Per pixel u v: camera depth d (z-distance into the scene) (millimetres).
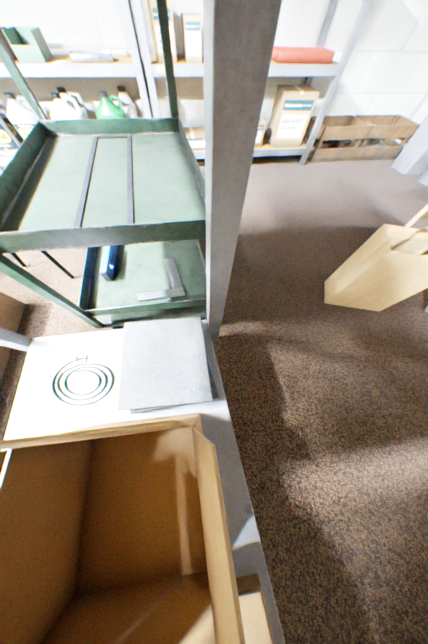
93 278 700
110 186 465
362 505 544
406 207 1330
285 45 1261
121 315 701
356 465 590
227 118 150
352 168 1621
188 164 531
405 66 1420
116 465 419
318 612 448
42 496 299
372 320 858
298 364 749
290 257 1056
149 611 288
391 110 1651
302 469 583
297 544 503
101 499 391
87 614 294
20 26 1082
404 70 1438
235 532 376
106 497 393
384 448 614
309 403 678
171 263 742
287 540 507
